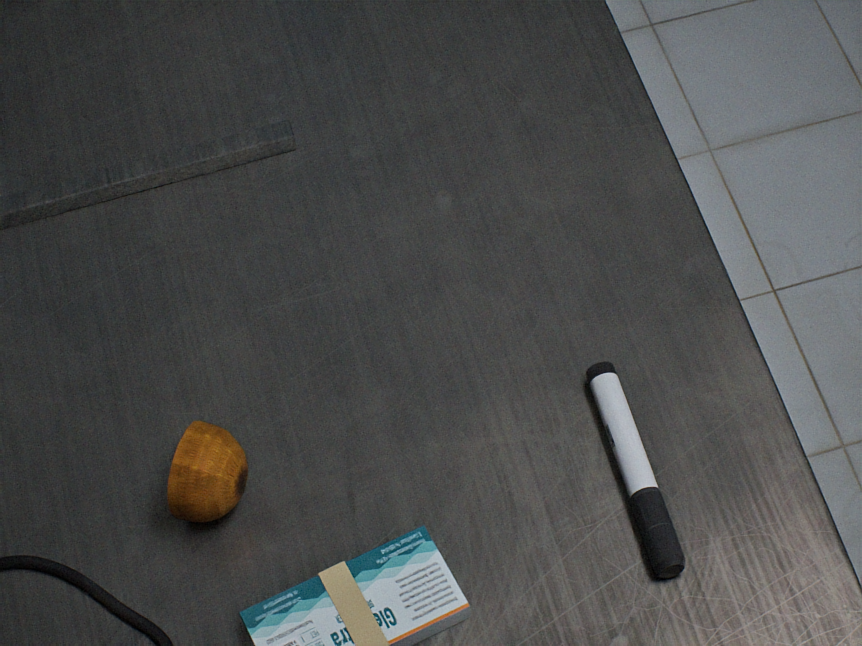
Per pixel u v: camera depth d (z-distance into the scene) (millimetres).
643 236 1178
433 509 1086
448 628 1045
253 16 1307
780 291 2108
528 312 1154
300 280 1181
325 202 1213
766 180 2193
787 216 2162
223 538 1087
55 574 1080
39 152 1257
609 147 1218
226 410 1134
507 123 1235
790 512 1065
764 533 1060
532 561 1063
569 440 1103
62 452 1128
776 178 2193
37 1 1334
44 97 1283
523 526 1076
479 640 1040
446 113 1244
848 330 2072
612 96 1241
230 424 1129
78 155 1252
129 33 1309
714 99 2265
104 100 1277
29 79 1294
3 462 1127
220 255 1197
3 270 1206
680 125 2247
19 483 1118
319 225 1203
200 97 1270
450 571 1064
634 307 1150
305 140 1242
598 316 1148
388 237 1193
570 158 1216
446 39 1280
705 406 1108
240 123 1255
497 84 1254
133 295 1186
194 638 1054
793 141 2221
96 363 1160
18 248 1214
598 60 1259
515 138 1228
